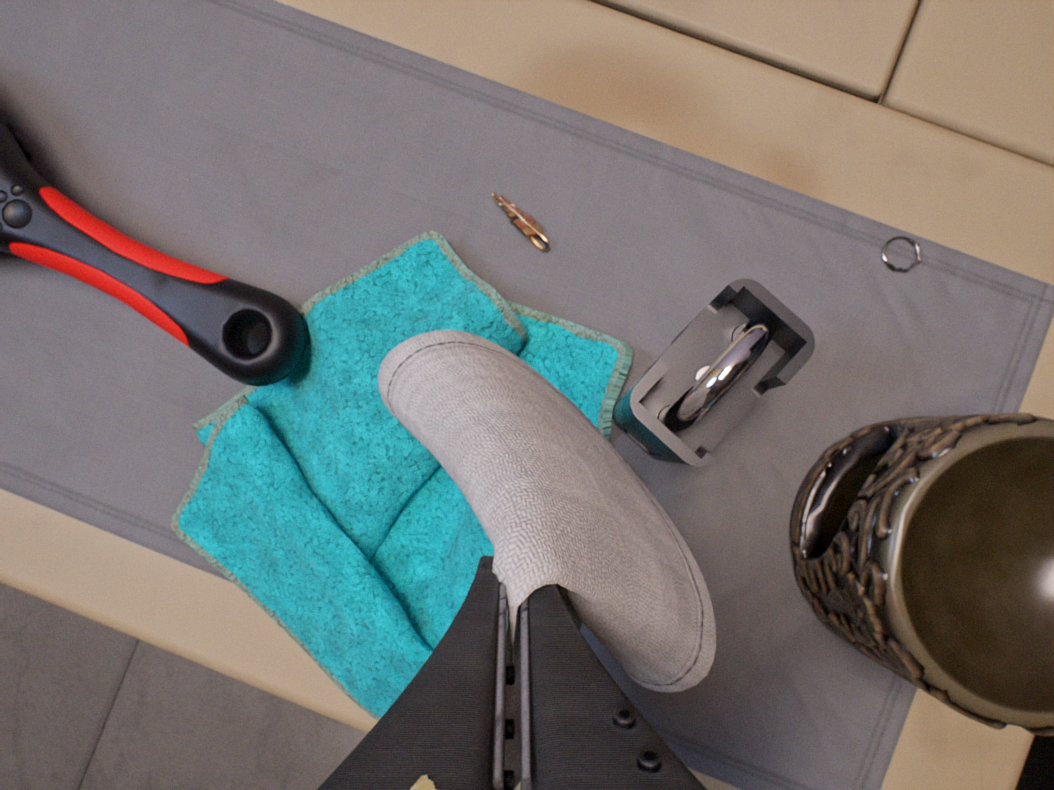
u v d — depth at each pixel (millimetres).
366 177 344
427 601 316
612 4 351
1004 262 335
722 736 328
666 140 342
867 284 335
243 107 348
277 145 346
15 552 343
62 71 351
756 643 329
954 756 326
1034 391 332
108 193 348
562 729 118
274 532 315
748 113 342
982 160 337
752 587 331
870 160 339
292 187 345
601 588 161
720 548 332
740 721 328
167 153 348
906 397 332
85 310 346
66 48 352
